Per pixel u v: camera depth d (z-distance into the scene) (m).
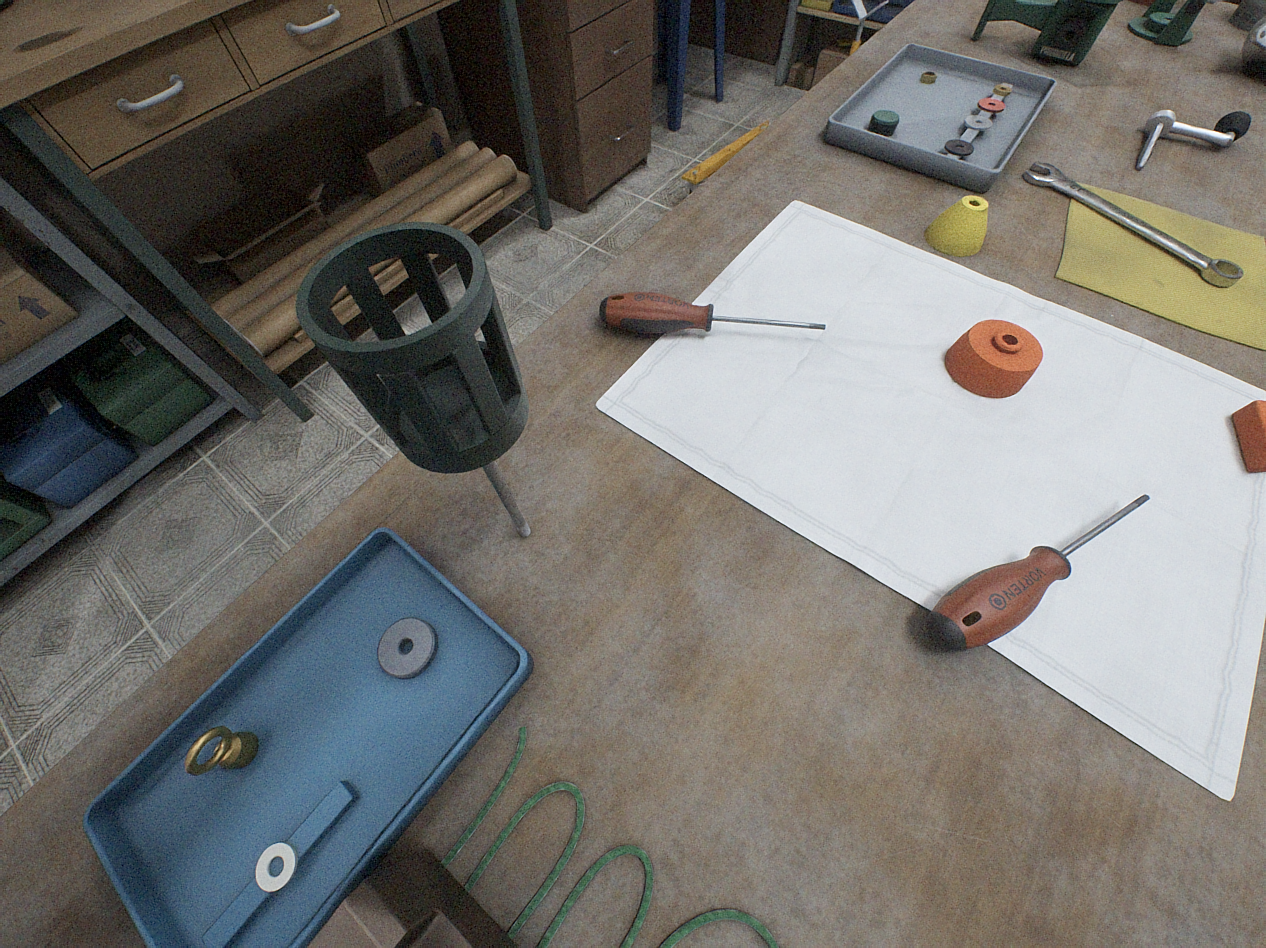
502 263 1.704
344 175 1.627
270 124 1.391
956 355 0.301
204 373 1.230
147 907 0.184
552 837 0.202
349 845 0.200
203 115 0.884
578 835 0.200
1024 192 0.400
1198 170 0.406
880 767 0.208
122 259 1.286
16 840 0.208
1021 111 0.456
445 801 0.210
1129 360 0.306
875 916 0.183
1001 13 0.514
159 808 0.210
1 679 1.079
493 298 0.130
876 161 0.431
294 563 0.269
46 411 1.135
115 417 1.145
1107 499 0.261
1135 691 0.215
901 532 0.258
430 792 0.202
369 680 0.233
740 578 0.252
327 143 1.535
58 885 0.200
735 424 0.298
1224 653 0.220
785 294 0.351
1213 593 0.234
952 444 0.283
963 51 0.532
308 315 0.118
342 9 0.962
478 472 0.292
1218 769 0.198
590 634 0.242
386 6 1.019
